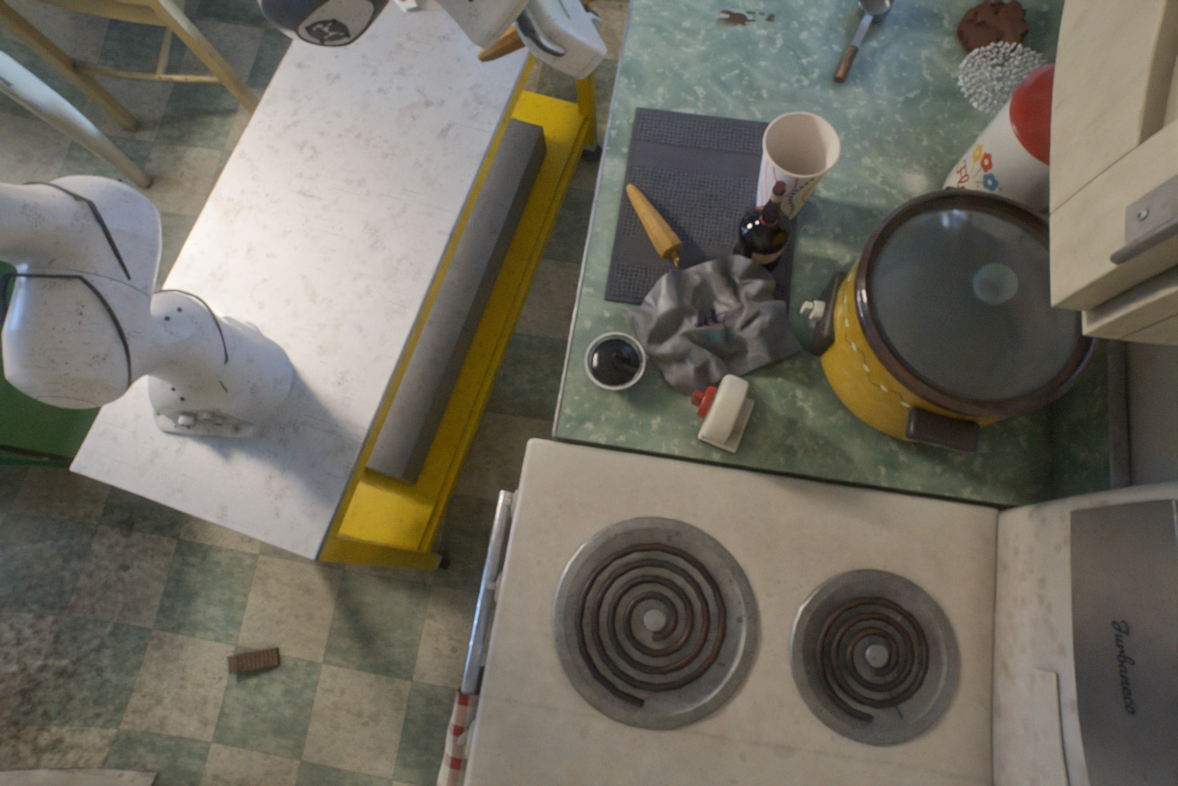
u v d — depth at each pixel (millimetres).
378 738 1618
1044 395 668
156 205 2005
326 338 1061
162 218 1993
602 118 2019
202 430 1022
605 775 761
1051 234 359
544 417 1799
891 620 778
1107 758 601
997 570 798
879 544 812
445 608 1688
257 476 1011
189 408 959
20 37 1797
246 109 1961
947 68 968
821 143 823
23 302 667
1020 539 760
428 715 1628
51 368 657
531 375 1830
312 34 540
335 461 1012
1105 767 603
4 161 2051
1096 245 321
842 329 755
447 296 1547
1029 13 984
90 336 672
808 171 871
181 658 1679
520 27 553
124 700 1660
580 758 766
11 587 1739
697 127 952
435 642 1669
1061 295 342
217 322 873
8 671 1690
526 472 849
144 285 729
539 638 800
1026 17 982
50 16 2168
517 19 555
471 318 1568
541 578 816
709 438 798
